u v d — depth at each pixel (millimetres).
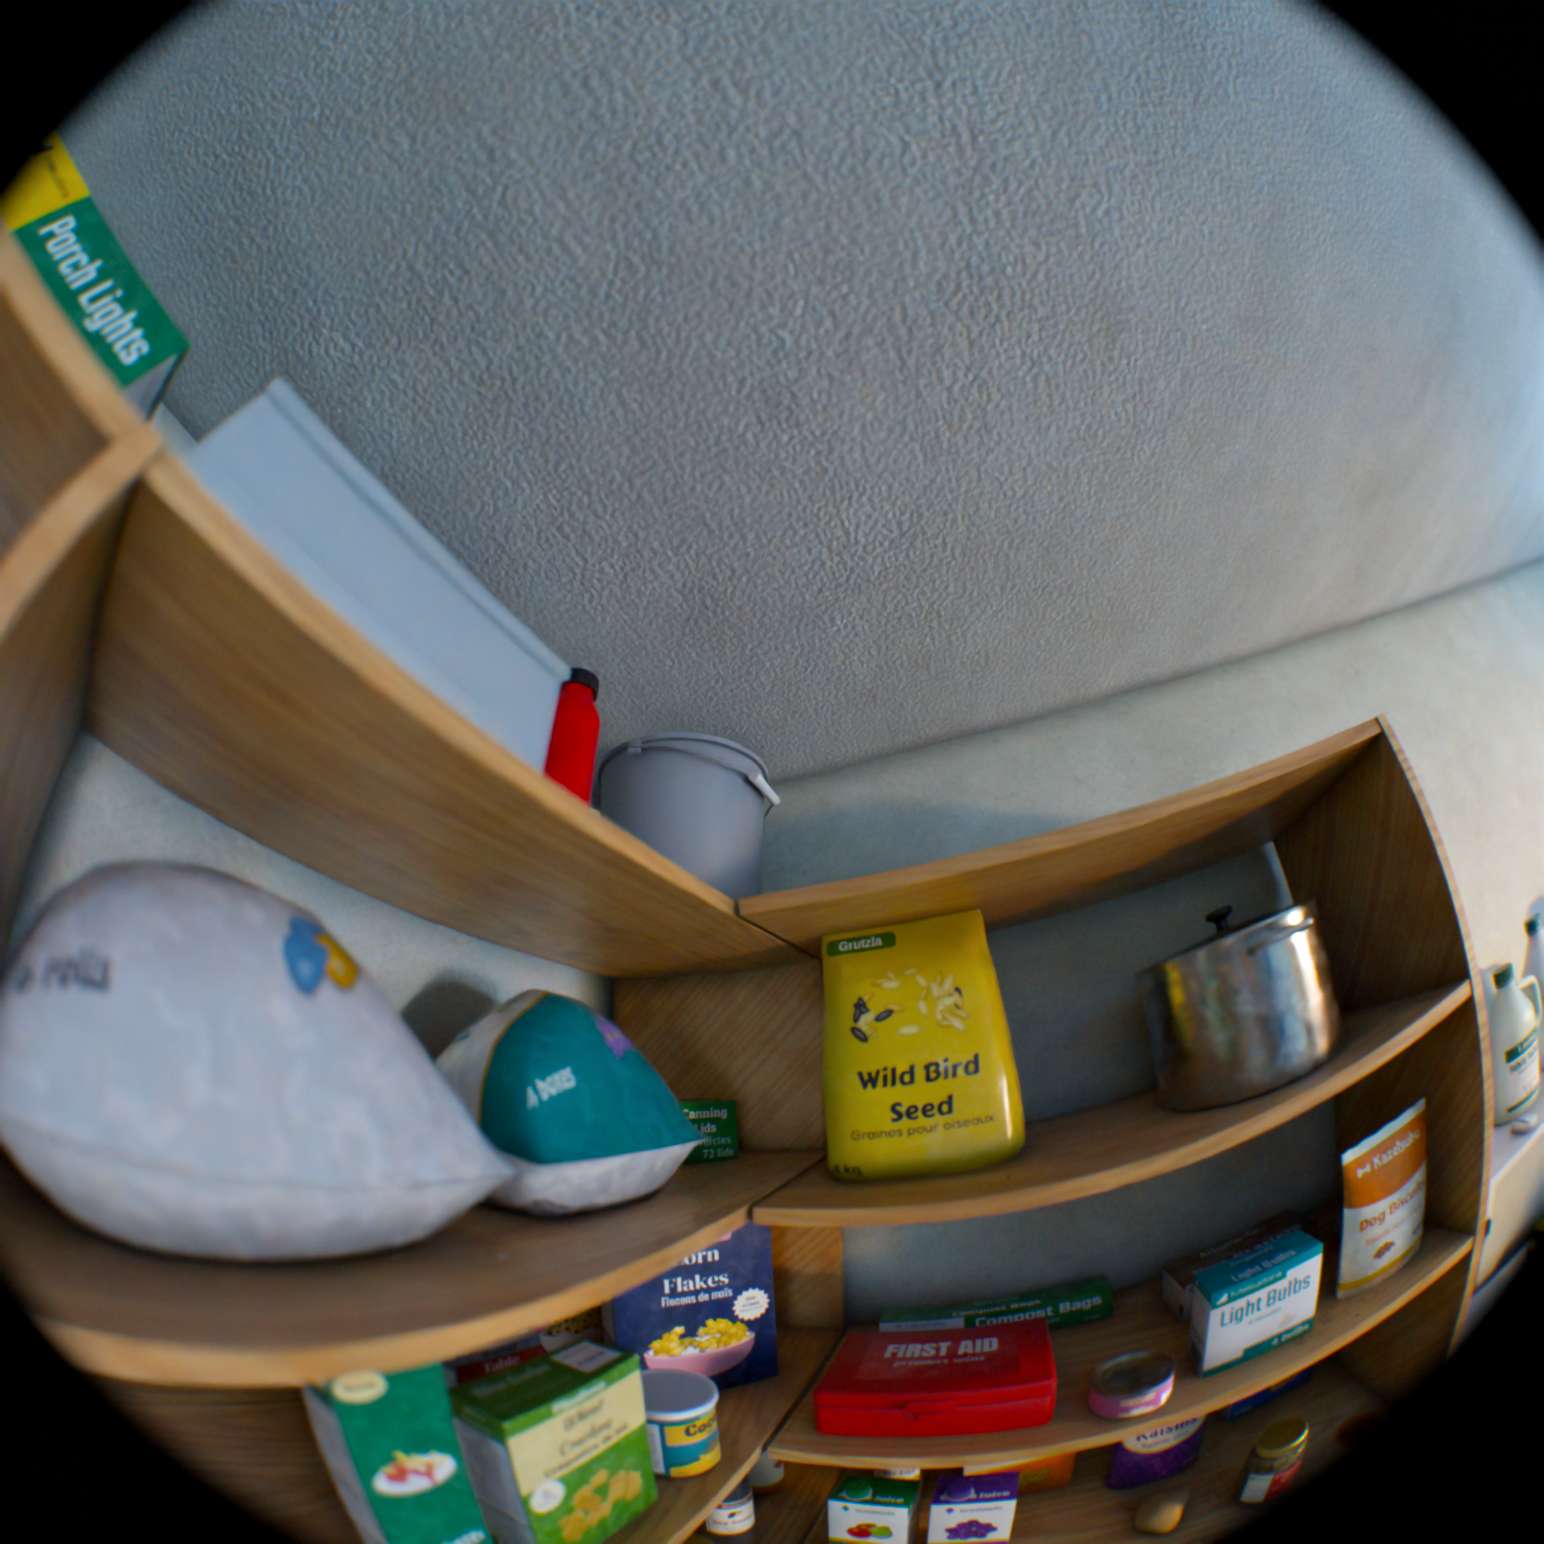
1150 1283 317
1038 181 230
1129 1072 535
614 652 707
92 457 73
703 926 569
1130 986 600
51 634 80
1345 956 373
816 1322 454
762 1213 357
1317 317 229
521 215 258
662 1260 248
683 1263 397
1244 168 133
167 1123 76
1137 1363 160
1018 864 464
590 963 766
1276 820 486
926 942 577
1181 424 406
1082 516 531
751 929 588
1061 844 440
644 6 109
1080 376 386
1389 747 299
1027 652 736
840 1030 528
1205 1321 150
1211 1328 137
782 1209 354
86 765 209
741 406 437
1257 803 418
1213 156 140
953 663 755
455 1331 107
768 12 121
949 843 836
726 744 774
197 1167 76
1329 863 426
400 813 324
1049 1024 626
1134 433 429
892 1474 180
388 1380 75
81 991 70
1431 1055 164
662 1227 302
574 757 544
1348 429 327
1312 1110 345
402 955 527
